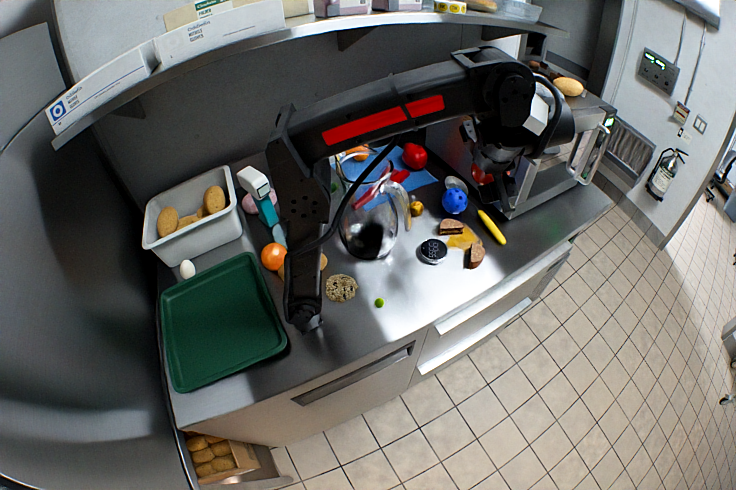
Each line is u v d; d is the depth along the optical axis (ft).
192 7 1.367
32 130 0.831
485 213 2.680
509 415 4.022
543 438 3.663
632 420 3.409
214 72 2.165
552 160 2.961
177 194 2.592
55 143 0.987
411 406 4.286
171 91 2.057
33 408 0.484
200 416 1.605
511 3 2.771
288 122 0.928
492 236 2.503
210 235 2.391
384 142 3.481
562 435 3.621
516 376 4.431
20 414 0.380
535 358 4.590
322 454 3.824
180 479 1.311
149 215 2.341
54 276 1.001
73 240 1.289
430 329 2.273
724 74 1.810
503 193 1.299
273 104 2.720
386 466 3.686
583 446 3.394
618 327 4.699
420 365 3.127
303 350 1.939
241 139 2.819
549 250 2.432
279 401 1.894
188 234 2.247
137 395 1.430
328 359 1.897
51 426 0.546
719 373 3.121
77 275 1.252
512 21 1.930
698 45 2.147
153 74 1.194
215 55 1.310
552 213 2.668
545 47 6.832
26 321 0.659
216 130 2.598
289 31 1.418
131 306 1.875
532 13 6.411
